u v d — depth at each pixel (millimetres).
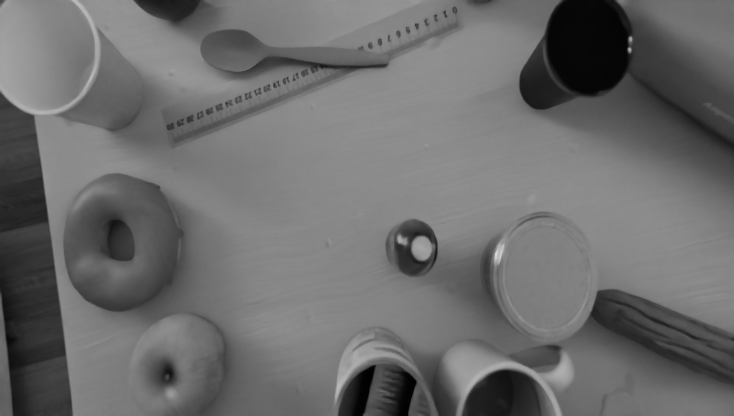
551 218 348
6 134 1176
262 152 422
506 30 428
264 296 414
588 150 422
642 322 378
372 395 306
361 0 430
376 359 303
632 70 402
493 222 418
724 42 351
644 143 422
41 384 1141
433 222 418
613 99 425
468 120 424
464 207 419
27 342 1147
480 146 422
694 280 415
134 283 377
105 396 410
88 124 423
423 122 424
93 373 411
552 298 345
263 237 417
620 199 419
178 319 366
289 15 429
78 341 412
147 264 379
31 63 365
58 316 1150
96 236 388
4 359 1074
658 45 364
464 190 420
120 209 381
